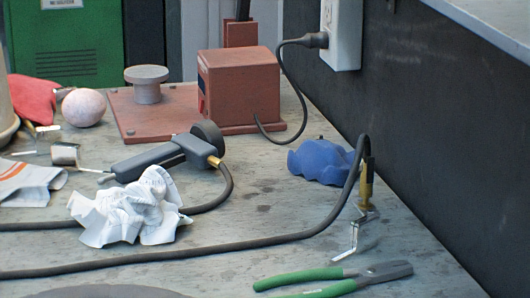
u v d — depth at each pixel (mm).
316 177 1385
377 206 1322
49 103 1625
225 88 1525
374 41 1397
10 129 1493
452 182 1192
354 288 1114
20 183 1377
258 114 1555
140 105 1639
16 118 1534
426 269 1168
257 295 1112
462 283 1138
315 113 1644
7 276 1136
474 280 1145
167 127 1549
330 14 1438
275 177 1407
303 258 1191
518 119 1025
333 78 1584
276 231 1255
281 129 1568
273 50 2863
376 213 1296
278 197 1346
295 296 1088
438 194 1234
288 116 1630
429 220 1268
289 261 1184
